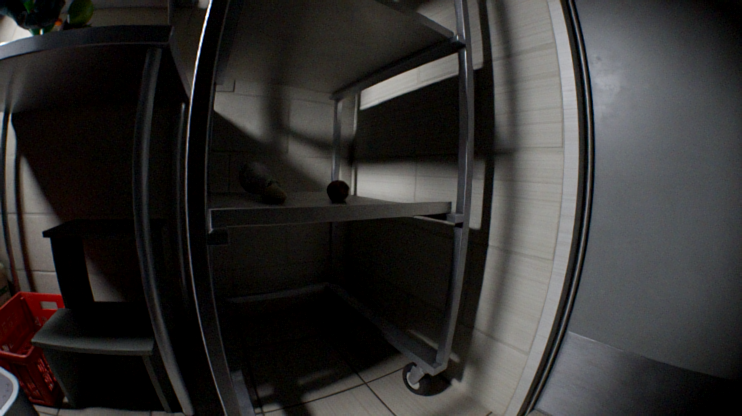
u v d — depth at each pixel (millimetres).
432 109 709
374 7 400
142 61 373
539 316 438
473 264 597
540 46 420
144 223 364
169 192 759
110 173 635
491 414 485
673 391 178
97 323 381
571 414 370
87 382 344
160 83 512
